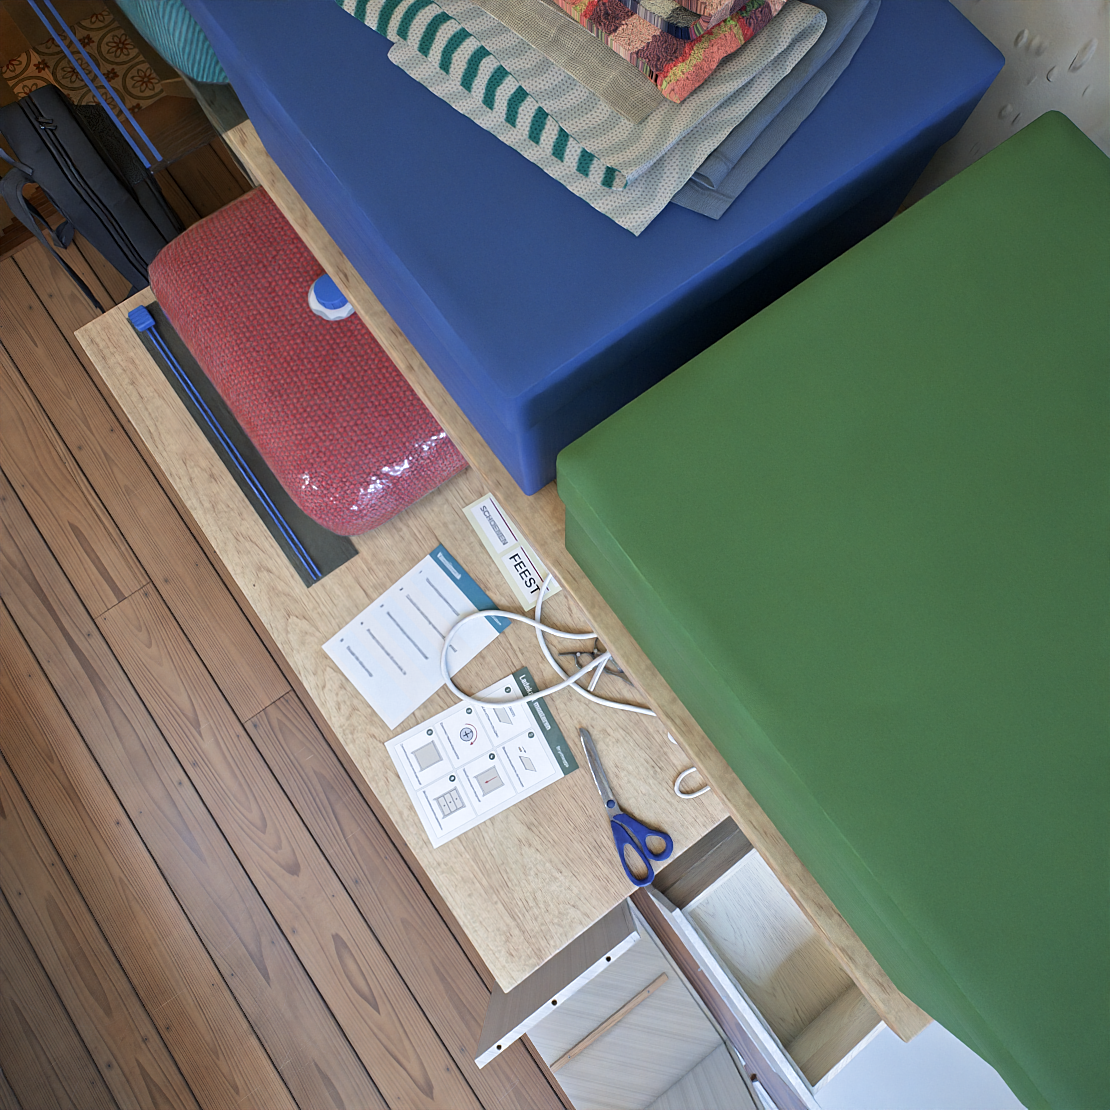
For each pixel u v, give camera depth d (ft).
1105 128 1.084
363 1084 5.236
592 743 3.218
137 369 3.594
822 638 0.839
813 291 0.928
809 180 0.960
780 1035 4.732
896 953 1.001
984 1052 0.852
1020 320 0.919
